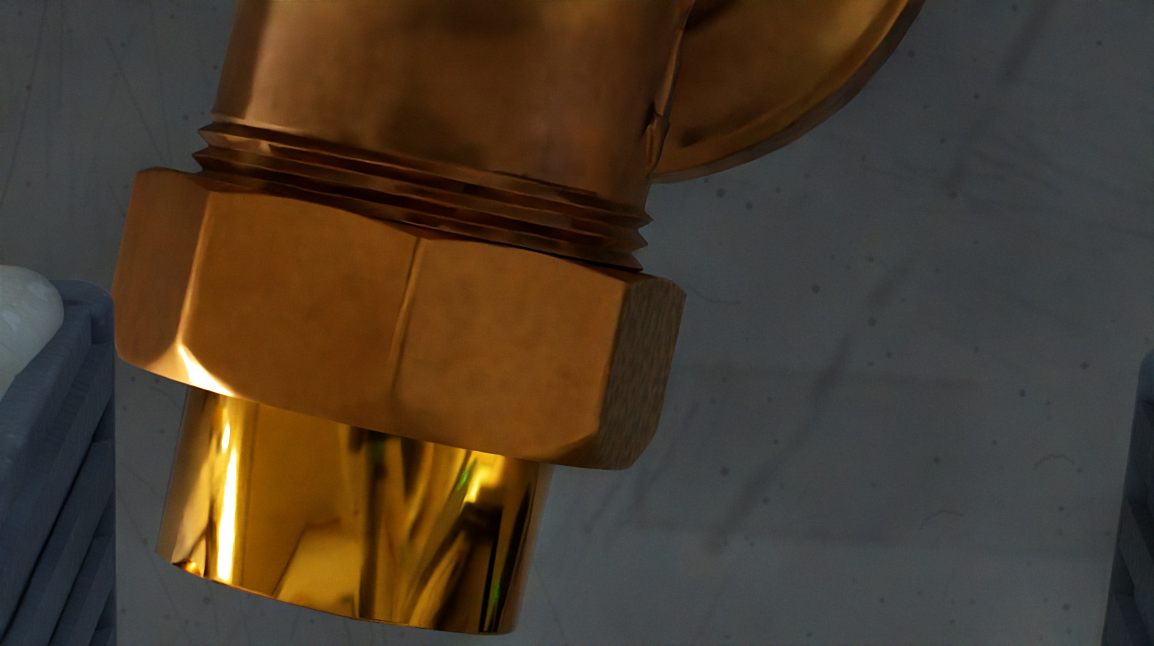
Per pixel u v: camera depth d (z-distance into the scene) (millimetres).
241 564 215
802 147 340
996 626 333
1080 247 332
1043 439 332
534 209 212
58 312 126
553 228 213
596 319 212
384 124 210
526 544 222
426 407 207
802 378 339
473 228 210
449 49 209
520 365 210
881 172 337
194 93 358
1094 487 331
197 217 211
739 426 341
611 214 216
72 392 123
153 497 358
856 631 337
